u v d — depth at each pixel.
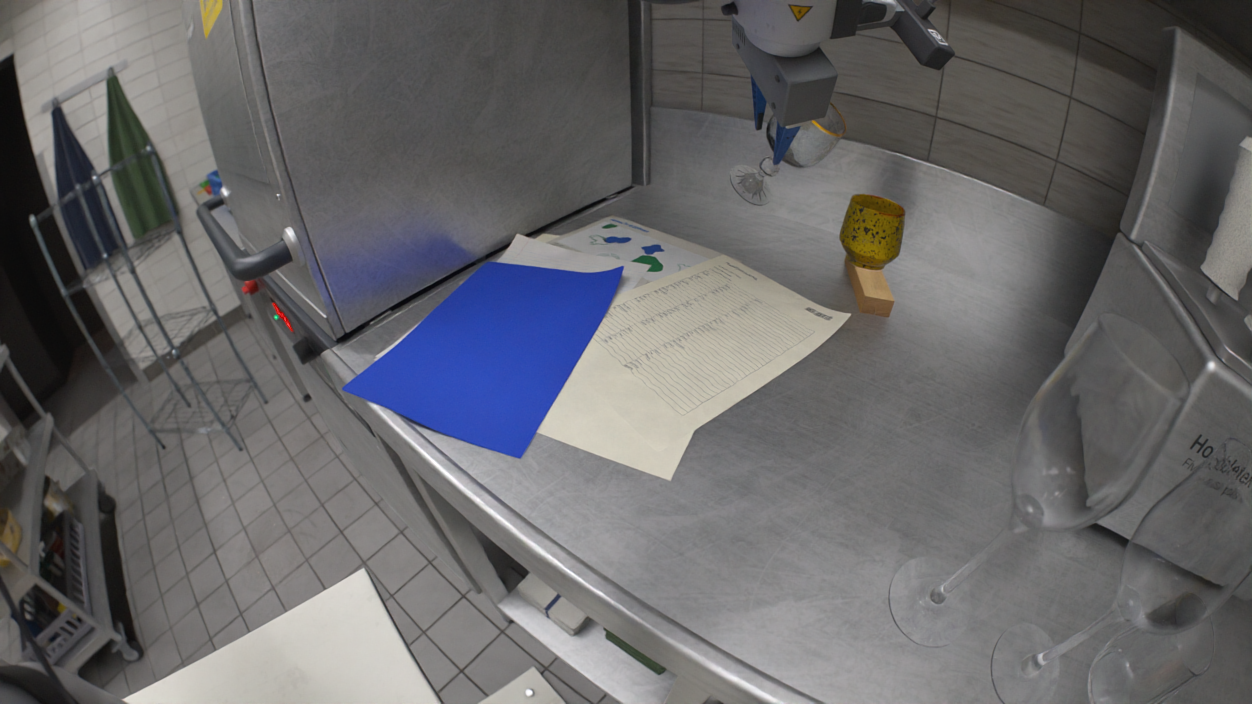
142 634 0.784
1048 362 0.417
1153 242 0.240
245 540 1.147
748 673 0.215
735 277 0.575
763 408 0.397
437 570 1.133
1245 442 0.094
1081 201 0.398
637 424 0.388
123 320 1.579
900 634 0.225
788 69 0.294
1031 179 0.444
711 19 0.630
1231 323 0.143
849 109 0.584
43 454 0.713
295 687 0.243
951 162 0.521
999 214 0.491
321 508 1.275
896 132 0.556
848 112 0.588
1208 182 0.153
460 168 0.551
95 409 1.617
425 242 0.555
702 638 0.237
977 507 0.288
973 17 0.378
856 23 0.245
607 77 0.687
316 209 0.419
